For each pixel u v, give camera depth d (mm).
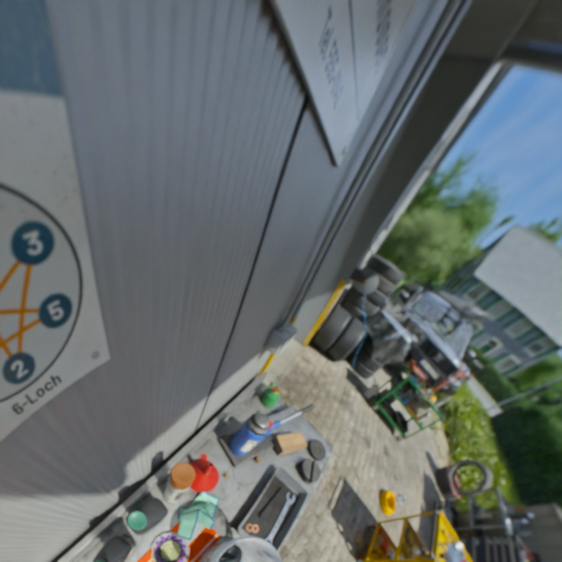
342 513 1423
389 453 1689
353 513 1418
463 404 2156
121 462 401
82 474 314
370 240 707
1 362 100
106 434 283
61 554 570
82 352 146
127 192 59
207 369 377
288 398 1897
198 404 503
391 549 1103
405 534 871
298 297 375
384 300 1354
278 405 801
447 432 1995
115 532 602
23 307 84
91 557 570
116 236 85
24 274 69
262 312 352
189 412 499
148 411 327
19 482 202
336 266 1161
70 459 255
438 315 1679
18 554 326
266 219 131
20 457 181
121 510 570
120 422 290
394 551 1106
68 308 107
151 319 177
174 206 81
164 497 635
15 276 66
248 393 760
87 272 94
